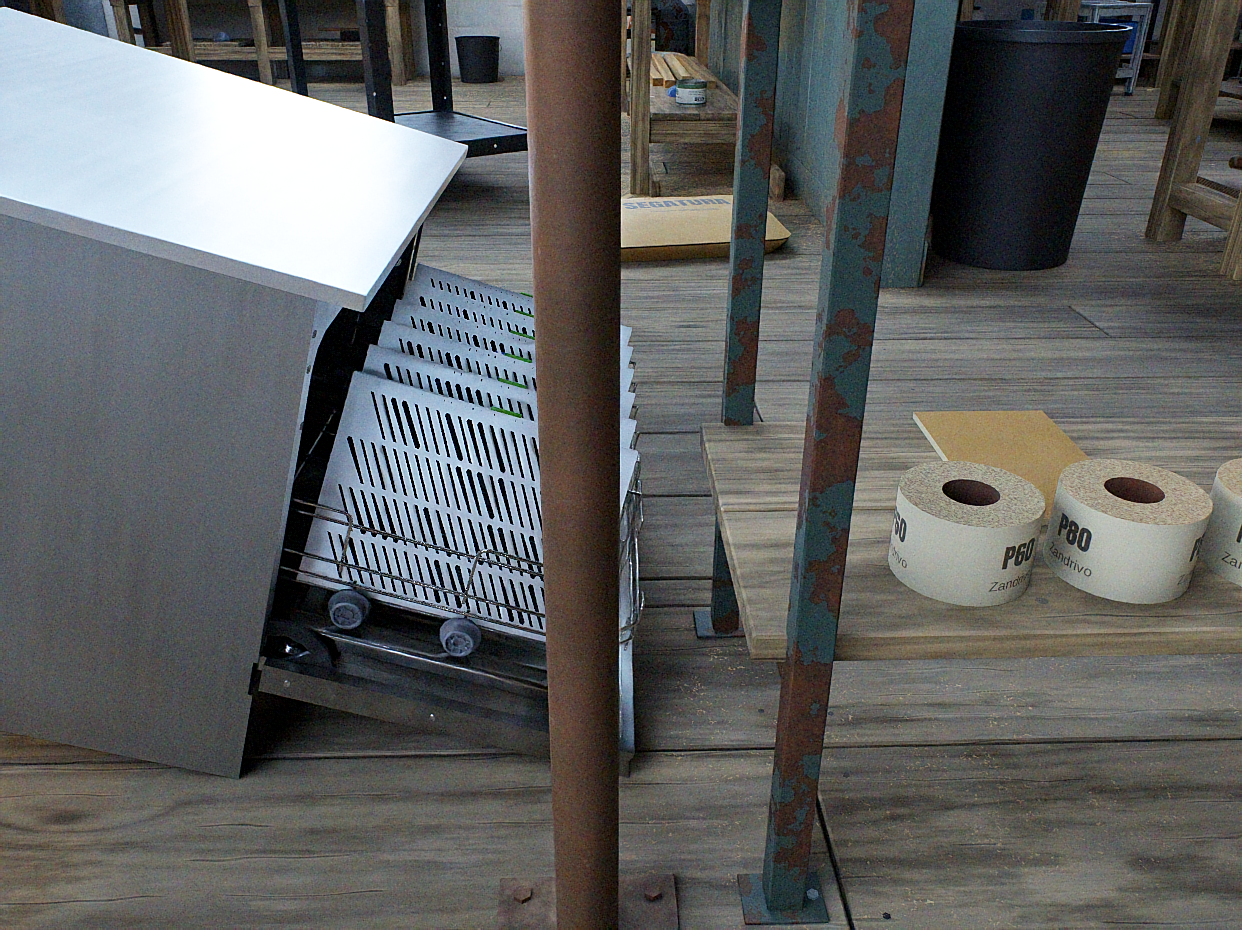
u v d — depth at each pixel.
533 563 0.910
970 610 0.768
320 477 1.279
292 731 1.039
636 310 2.258
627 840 0.913
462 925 0.833
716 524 1.144
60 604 0.881
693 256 2.633
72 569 0.864
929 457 1.000
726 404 1.055
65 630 0.894
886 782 0.977
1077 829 0.926
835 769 0.993
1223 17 2.549
